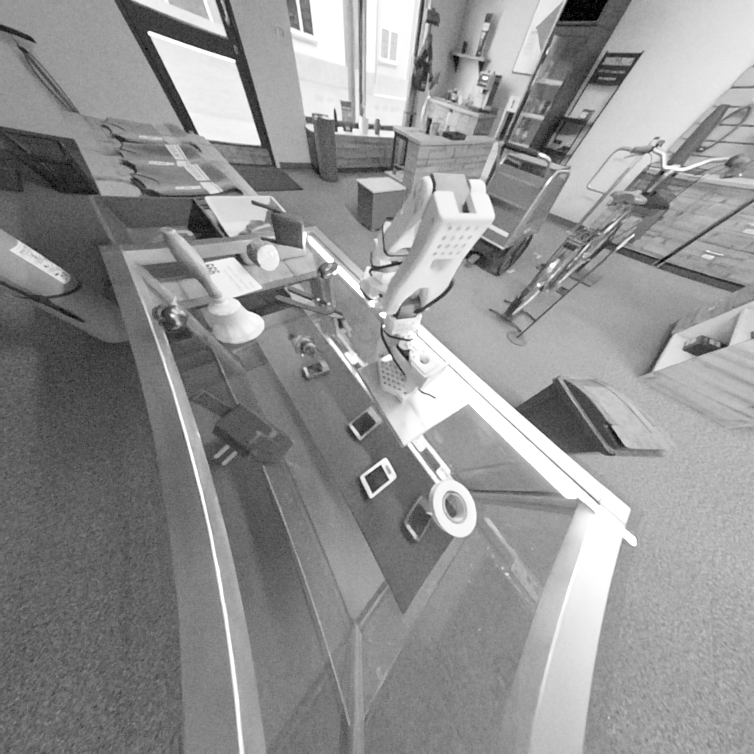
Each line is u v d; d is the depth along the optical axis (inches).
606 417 37.50
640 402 66.93
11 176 83.61
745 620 41.76
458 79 171.68
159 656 30.07
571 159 143.39
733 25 104.99
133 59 99.83
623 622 38.27
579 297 100.23
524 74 145.51
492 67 155.69
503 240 87.88
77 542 34.77
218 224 36.35
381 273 12.36
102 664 29.70
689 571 44.03
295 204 116.75
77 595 32.23
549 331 82.34
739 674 38.09
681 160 80.74
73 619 31.25
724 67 107.83
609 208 130.01
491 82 147.47
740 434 64.79
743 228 107.85
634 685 35.02
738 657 39.07
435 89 173.91
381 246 9.97
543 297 96.62
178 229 33.05
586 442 40.00
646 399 67.97
